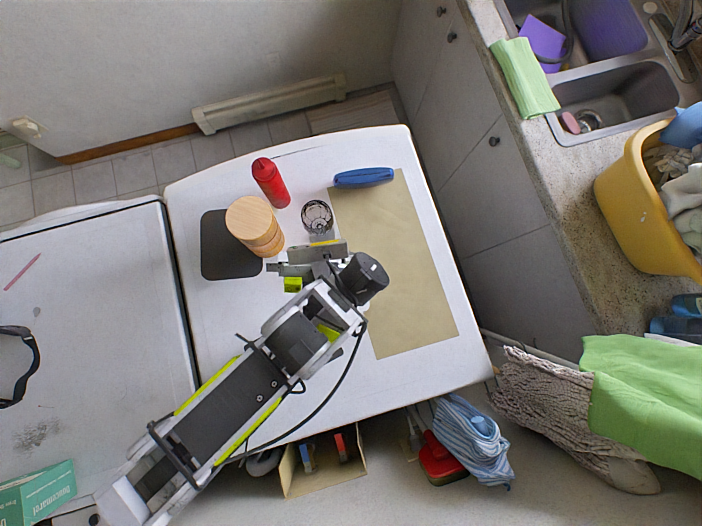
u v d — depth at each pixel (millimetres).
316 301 418
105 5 1099
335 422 674
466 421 541
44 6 1051
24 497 559
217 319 713
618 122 1022
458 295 724
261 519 639
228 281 729
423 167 1822
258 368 326
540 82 874
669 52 888
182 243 746
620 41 981
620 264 788
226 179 776
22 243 752
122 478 308
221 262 733
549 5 1133
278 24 1352
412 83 1538
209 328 709
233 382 321
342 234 748
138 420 680
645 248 715
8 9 1031
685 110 643
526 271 1054
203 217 753
